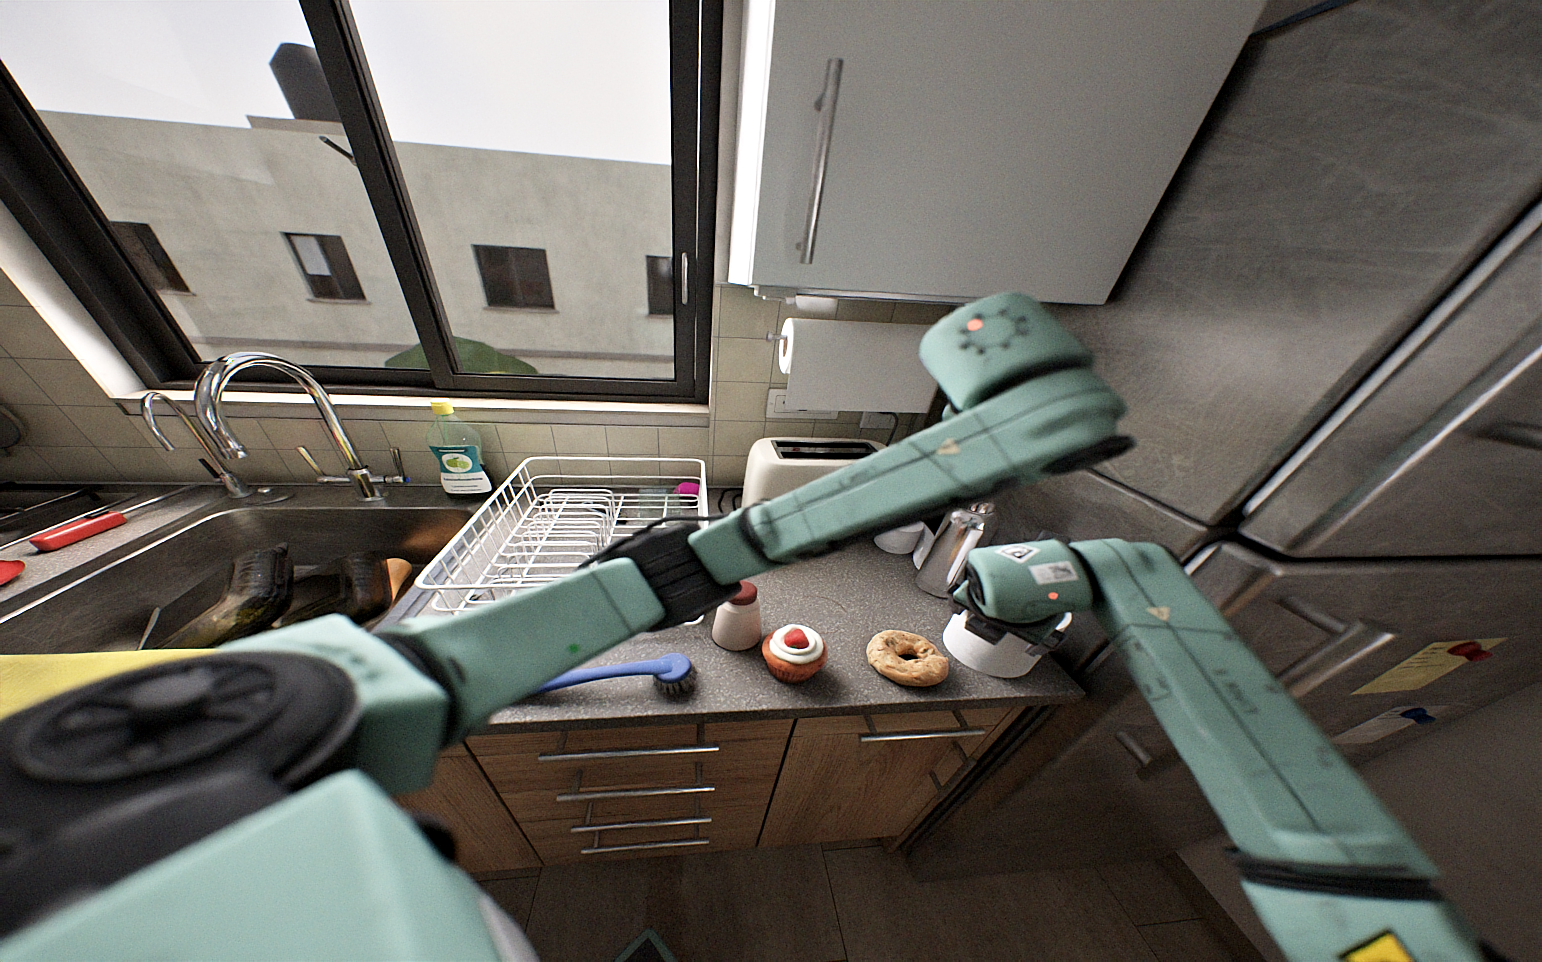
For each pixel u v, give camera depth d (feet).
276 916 0.290
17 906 0.318
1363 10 1.067
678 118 2.199
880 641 1.844
